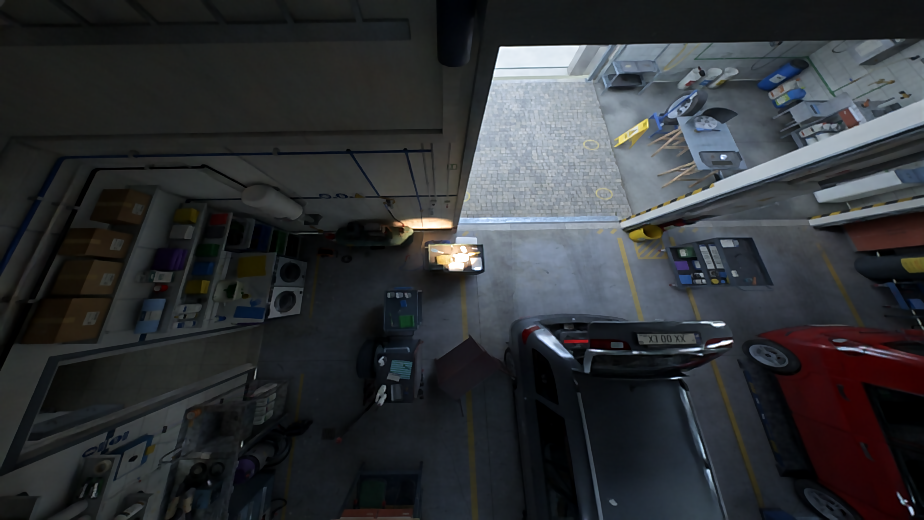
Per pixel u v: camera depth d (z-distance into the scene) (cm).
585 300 379.2
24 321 159.2
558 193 438.2
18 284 154.1
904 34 71.7
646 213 363.6
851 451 259.6
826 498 283.6
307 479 313.1
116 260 190.4
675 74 502.5
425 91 125.9
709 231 412.5
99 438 192.2
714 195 272.5
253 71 113.1
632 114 491.9
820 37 72.3
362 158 187.9
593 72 498.8
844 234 407.9
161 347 364.2
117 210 187.4
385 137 156.4
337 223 362.9
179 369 354.7
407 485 284.5
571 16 65.8
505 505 303.1
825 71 446.4
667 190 437.5
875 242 376.9
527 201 433.9
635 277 389.6
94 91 122.9
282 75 115.4
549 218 423.0
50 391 347.5
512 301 379.9
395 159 190.0
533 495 245.0
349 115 142.1
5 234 153.2
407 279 392.3
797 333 305.5
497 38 71.2
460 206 282.7
